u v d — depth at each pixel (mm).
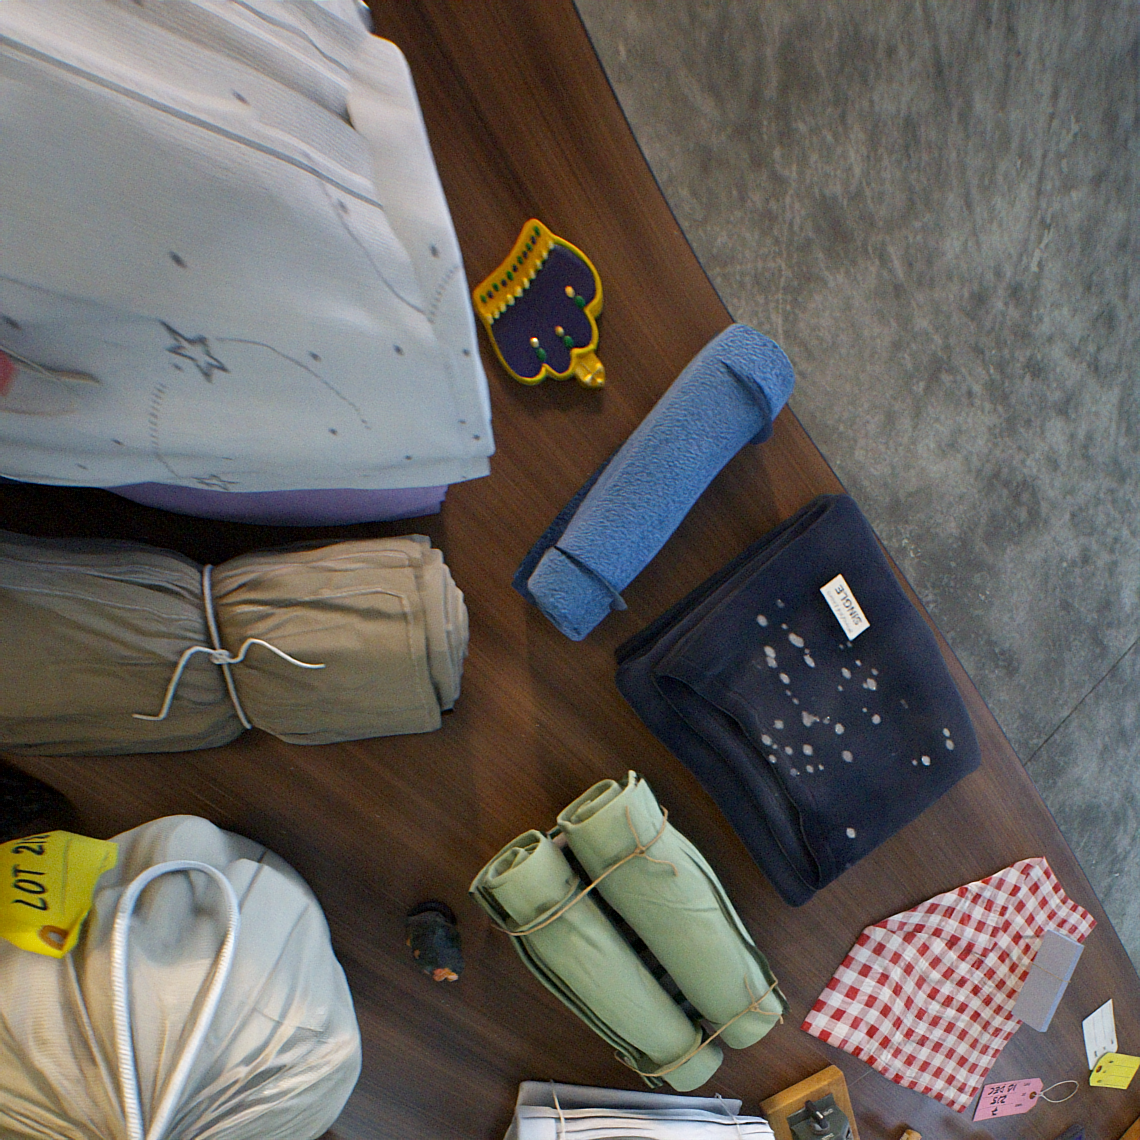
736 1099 836
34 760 429
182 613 373
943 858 805
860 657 608
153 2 204
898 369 1178
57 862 352
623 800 546
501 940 637
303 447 268
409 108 229
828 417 1172
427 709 477
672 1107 786
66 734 387
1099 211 1197
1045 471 1386
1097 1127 1210
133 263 214
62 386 233
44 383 232
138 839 396
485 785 571
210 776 477
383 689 446
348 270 232
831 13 947
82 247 210
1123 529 1530
